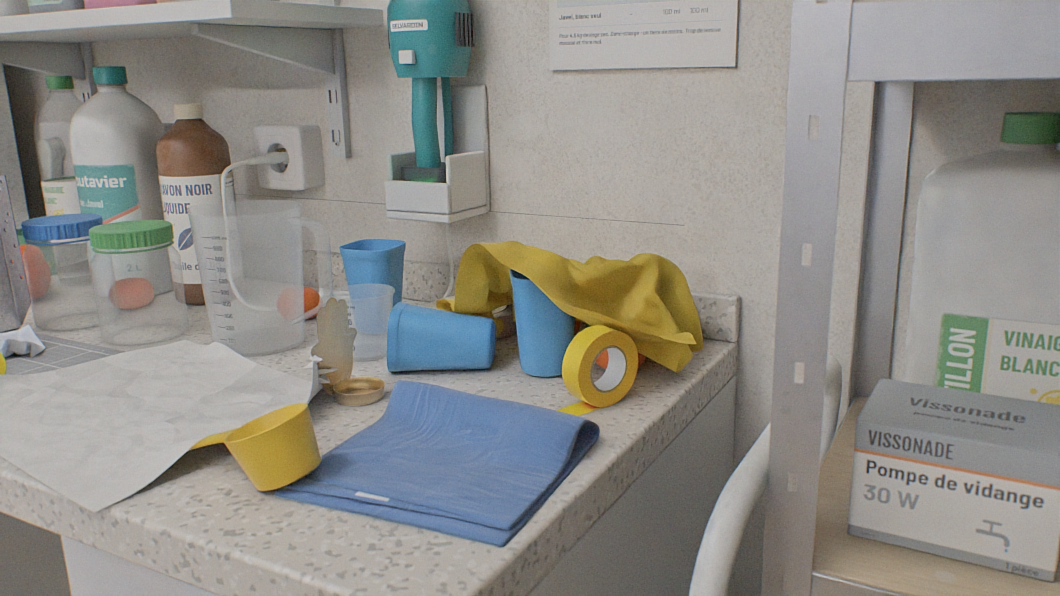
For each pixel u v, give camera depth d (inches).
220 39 36.99
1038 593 21.43
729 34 33.83
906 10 18.52
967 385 26.62
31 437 28.02
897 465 23.13
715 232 36.20
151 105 51.28
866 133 32.44
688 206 36.51
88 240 39.82
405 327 32.56
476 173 39.83
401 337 32.59
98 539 23.93
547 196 39.70
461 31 37.41
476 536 21.37
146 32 42.53
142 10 35.61
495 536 21.38
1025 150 25.99
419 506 22.61
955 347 26.56
